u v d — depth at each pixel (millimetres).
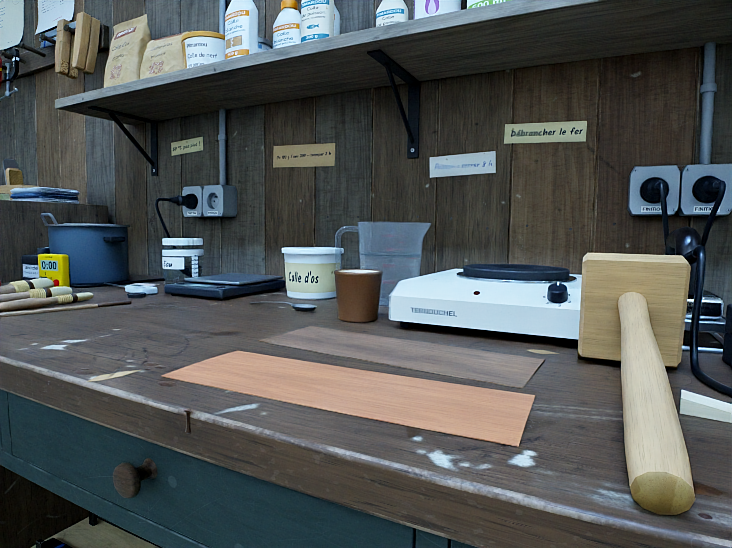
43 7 1494
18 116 1604
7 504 1151
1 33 1627
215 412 327
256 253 1146
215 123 1177
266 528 358
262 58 827
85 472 468
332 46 760
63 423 480
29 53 1511
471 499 236
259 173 1124
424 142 929
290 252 866
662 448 216
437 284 620
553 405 348
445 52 768
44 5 1490
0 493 1136
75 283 1031
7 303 696
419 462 259
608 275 433
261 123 1111
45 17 1491
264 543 360
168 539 415
